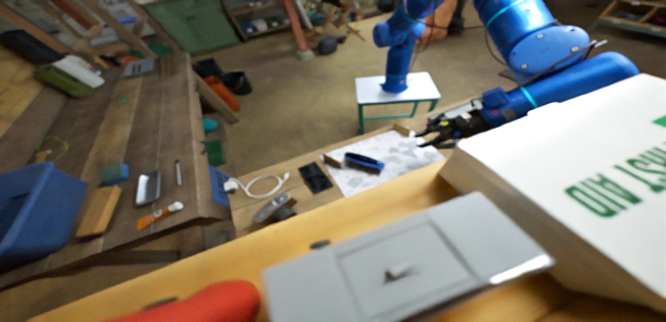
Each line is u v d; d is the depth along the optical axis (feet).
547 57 1.154
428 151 2.461
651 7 7.598
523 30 1.431
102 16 4.042
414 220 0.443
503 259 0.381
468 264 0.381
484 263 0.379
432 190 0.802
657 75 6.340
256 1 10.918
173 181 2.319
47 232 1.839
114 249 1.934
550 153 0.580
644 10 7.757
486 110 1.374
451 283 0.366
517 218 0.582
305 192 2.265
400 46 3.077
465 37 9.269
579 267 0.489
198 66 7.542
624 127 0.613
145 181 2.331
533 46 1.186
